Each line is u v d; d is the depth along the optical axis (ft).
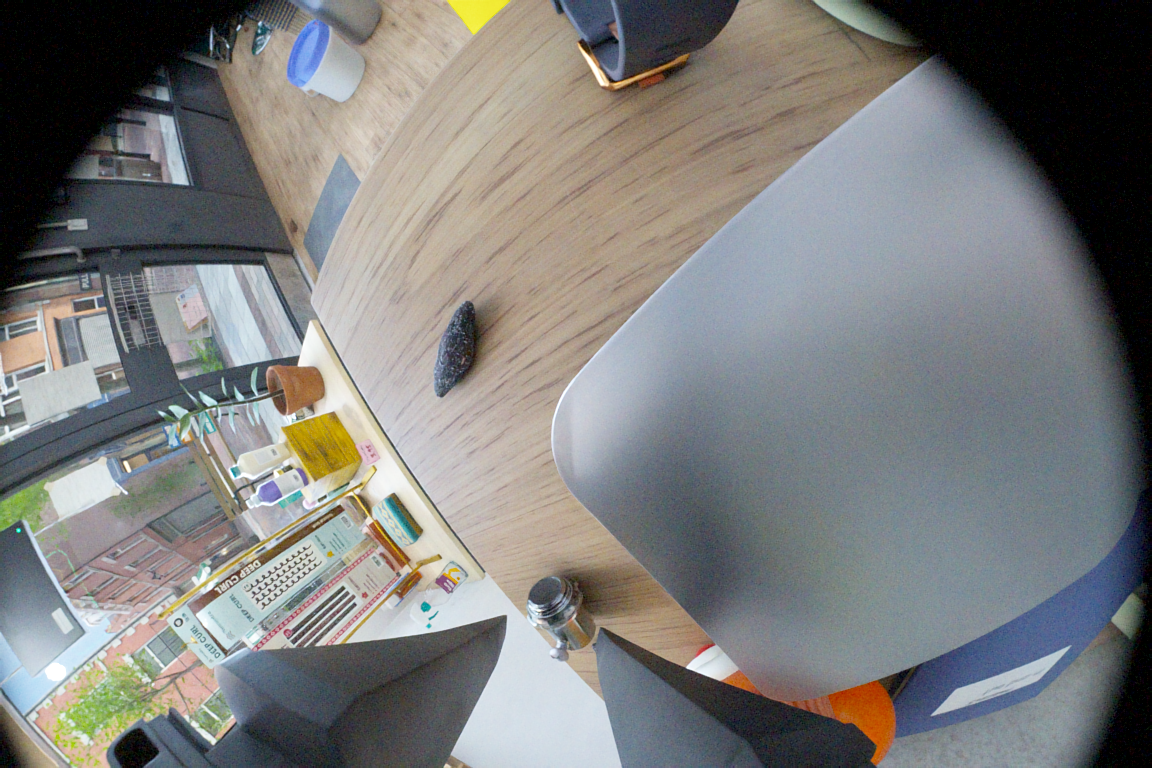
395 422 0.370
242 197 1.727
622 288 0.191
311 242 2.680
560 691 1.153
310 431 2.086
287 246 2.703
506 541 0.419
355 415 2.258
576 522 0.349
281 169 1.814
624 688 0.208
